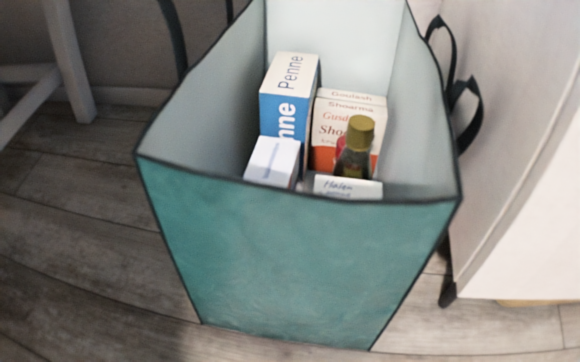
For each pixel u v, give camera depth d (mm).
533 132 235
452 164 253
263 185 228
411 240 251
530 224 254
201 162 423
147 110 774
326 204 233
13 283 455
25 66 660
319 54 594
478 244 317
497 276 312
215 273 336
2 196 581
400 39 533
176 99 313
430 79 373
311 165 644
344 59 593
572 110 183
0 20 644
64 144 693
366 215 235
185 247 309
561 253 275
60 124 742
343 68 605
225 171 530
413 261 272
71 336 415
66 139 704
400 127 529
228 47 431
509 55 279
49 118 760
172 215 279
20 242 512
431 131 362
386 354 431
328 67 608
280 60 551
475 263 319
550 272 298
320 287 314
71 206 577
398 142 536
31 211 562
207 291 368
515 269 301
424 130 401
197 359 418
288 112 506
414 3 545
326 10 533
